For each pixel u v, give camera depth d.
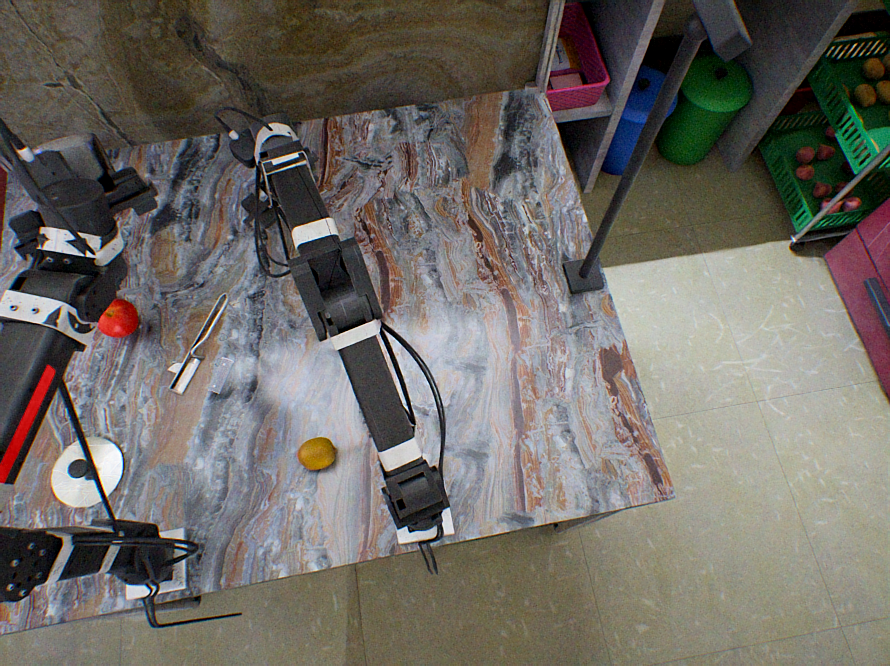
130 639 1.595
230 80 1.109
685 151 2.084
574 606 1.629
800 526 1.707
